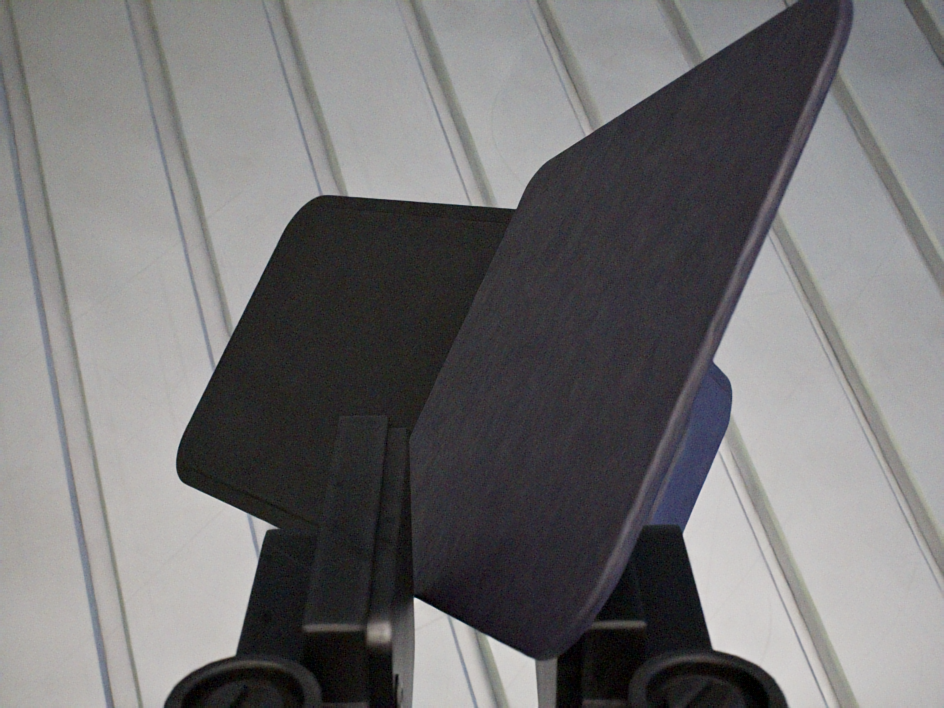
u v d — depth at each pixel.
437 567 0.153
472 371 0.183
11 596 0.455
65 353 0.516
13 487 0.475
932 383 0.528
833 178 0.574
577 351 0.142
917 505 0.506
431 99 0.578
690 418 0.274
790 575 0.489
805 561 0.486
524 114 0.578
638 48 0.602
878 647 0.472
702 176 0.131
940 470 0.509
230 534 0.473
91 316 0.511
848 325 0.538
